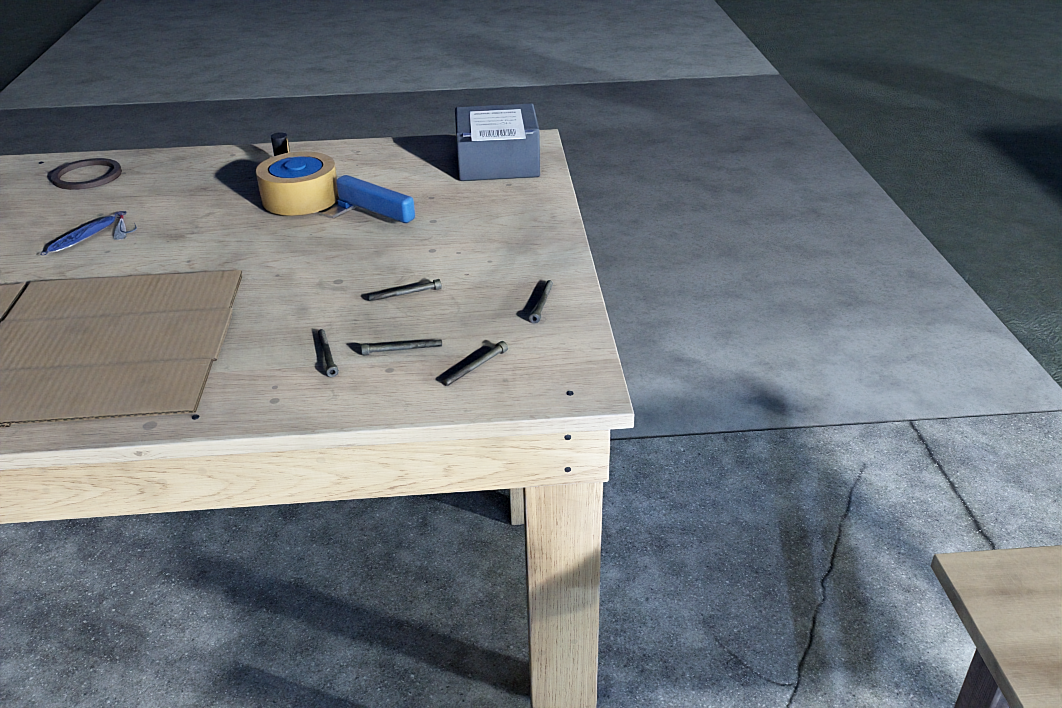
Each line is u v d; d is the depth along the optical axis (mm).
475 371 1011
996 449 2105
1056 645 734
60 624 1760
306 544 1912
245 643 1715
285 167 1321
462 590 1805
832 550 1869
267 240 1266
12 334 1076
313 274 1189
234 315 1113
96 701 1623
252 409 965
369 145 1526
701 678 1634
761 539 1897
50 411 957
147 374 1006
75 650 1711
